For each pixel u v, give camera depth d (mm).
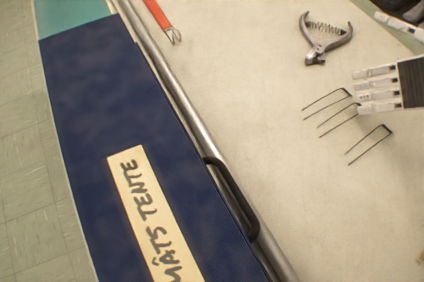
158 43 747
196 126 582
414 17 1994
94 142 491
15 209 1320
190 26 781
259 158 567
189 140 491
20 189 1376
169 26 778
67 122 515
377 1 2169
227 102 640
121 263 387
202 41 747
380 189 526
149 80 563
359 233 484
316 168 553
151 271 381
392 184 530
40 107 1652
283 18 796
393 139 583
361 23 787
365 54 719
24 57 1895
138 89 552
